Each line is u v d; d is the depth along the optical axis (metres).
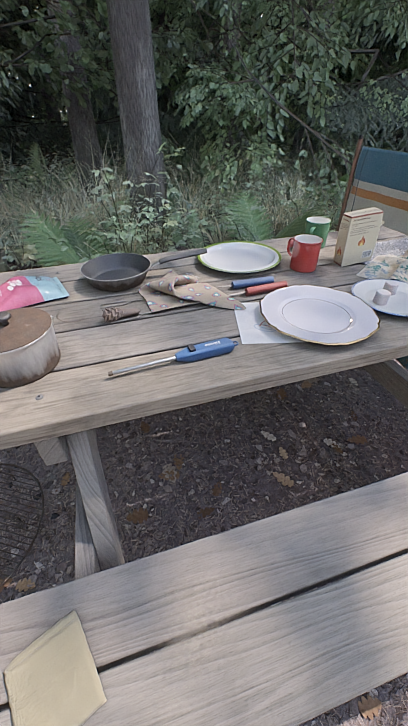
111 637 0.521
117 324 0.745
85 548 0.665
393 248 1.082
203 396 0.580
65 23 3.324
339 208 2.699
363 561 0.600
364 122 3.831
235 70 3.569
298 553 0.613
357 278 0.913
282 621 0.533
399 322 0.725
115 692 0.472
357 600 0.553
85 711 0.454
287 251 0.997
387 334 0.689
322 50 3.138
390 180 1.486
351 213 0.910
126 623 0.535
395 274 0.881
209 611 0.545
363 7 3.339
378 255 1.021
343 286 0.875
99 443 1.362
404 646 0.505
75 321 0.760
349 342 0.631
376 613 0.538
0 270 2.599
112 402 0.546
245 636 0.519
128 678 0.483
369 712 0.742
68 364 0.631
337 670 0.485
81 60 3.049
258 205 3.034
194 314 0.774
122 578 0.587
